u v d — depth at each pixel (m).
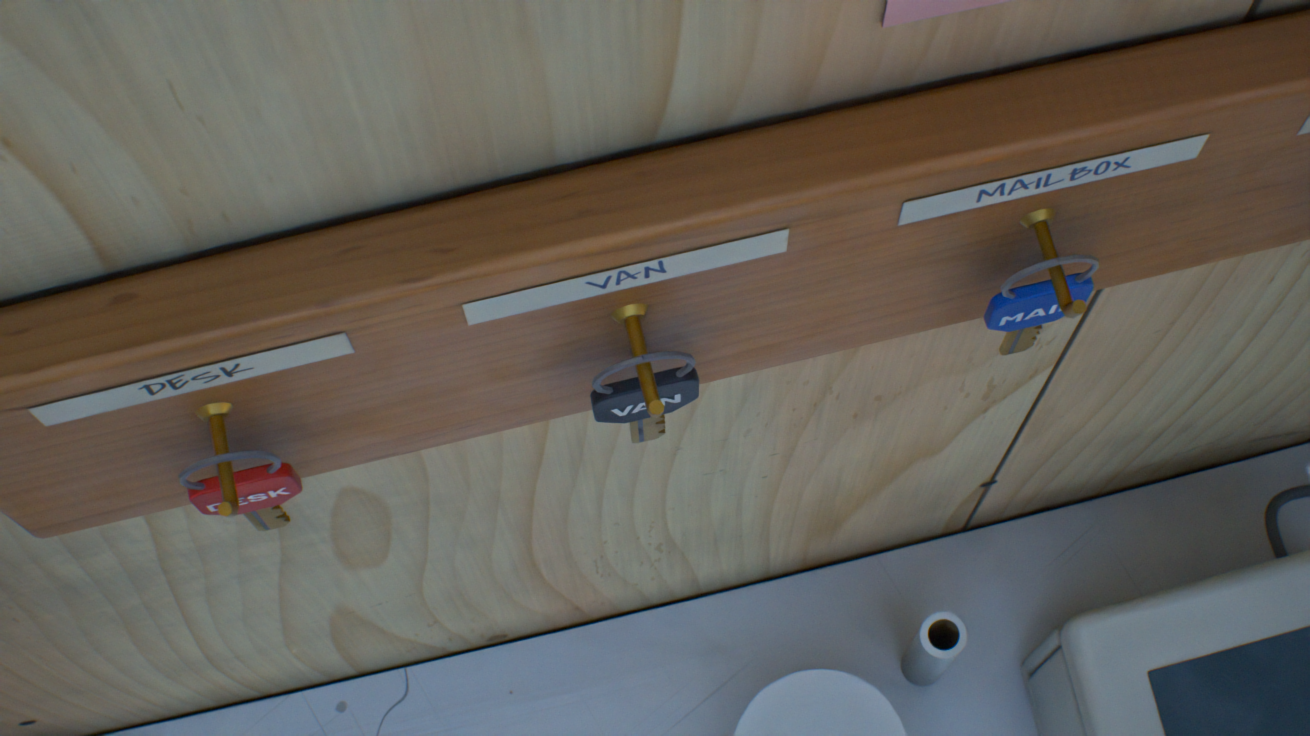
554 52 0.394
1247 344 0.753
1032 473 0.875
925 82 0.451
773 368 0.631
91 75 0.356
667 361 0.524
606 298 0.468
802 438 0.721
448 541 0.738
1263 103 0.450
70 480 0.497
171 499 0.533
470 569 0.788
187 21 0.347
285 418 0.493
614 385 0.489
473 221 0.439
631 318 0.478
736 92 0.433
